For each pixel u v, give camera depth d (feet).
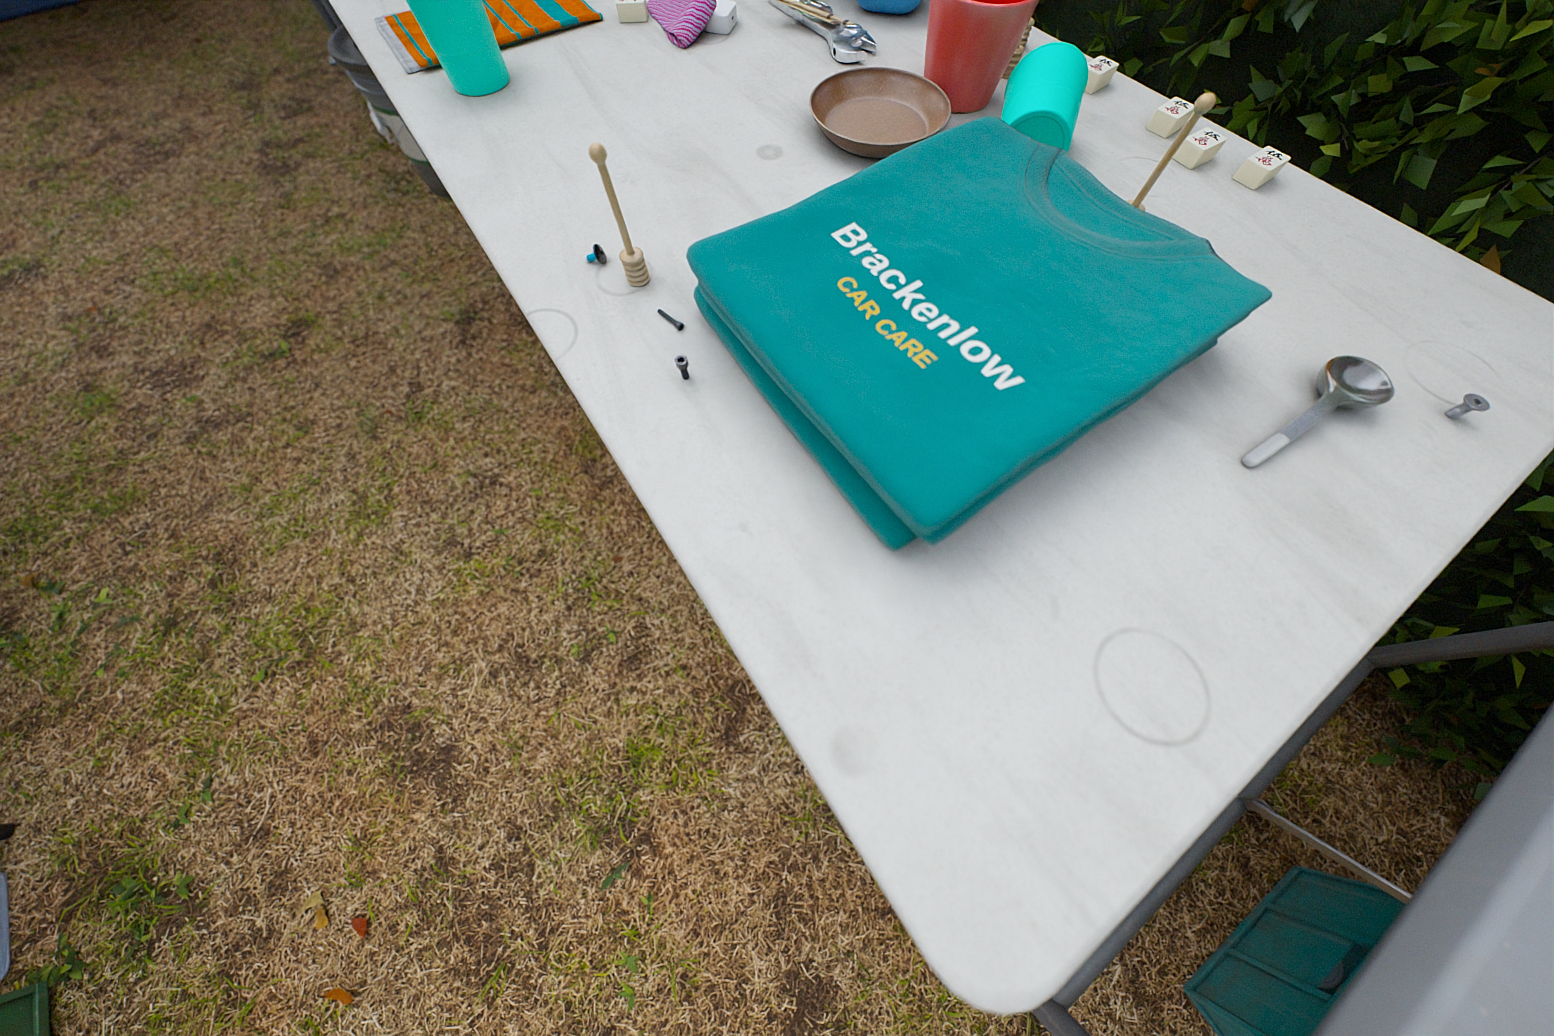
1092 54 2.416
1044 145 1.414
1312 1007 2.124
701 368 1.280
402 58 1.948
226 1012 2.553
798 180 1.620
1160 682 0.946
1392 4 1.862
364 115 6.129
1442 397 1.236
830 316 1.109
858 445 0.936
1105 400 0.976
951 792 0.867
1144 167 1.648
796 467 1.152
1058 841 0.836
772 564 1.049
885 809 0.856
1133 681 0.946
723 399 1.237
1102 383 0.993
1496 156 1.683
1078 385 0.997
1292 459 1.159
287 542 3.632
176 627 3.402
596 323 1.348
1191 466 1.151
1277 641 0.979
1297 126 2.218
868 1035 2.509
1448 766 3.030
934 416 0.982
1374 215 1.540
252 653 3.330
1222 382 1.258
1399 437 1.185
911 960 2.634
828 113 1.760
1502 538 2.351
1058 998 1.565
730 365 1.284
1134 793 0.866
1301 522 1.090
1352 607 1.008
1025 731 0.909
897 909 0.805
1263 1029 2.166
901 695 0.936
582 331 1.335
